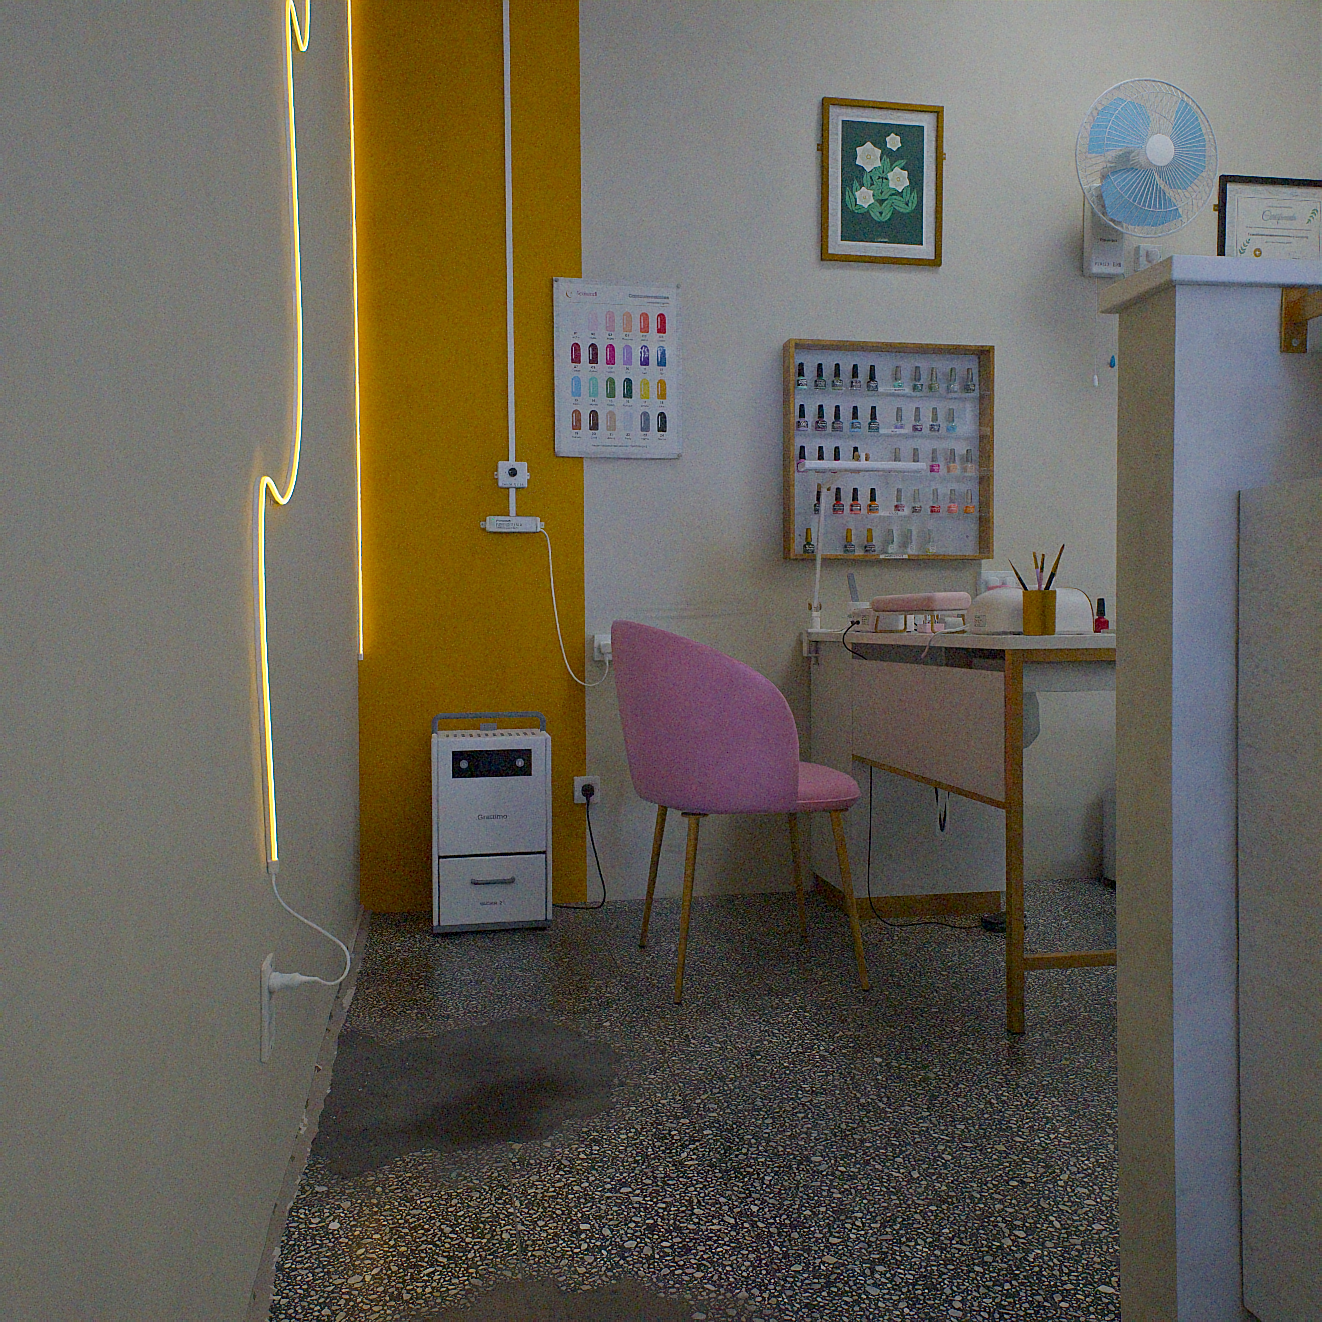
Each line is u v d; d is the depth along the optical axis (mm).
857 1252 1479
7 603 614
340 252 2795
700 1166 1708
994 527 3517
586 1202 1606
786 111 3370
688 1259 1464
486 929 2967
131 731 852
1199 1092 1210
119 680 822
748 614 3381
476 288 3217
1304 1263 1132
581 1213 1577
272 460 1588
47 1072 673
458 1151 1763
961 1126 1840
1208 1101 1212
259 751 1445
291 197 1816
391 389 3181
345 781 2733
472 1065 2099
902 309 3448
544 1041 2215
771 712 2377
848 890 2509
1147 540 1234
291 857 1745
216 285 1207
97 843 768
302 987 1875
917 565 3474
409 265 3183
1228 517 1202
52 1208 683
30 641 647
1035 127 3512
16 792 624
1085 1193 1631
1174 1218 1210
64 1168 704
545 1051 2163
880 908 3109
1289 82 3663
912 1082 2012
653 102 3298
